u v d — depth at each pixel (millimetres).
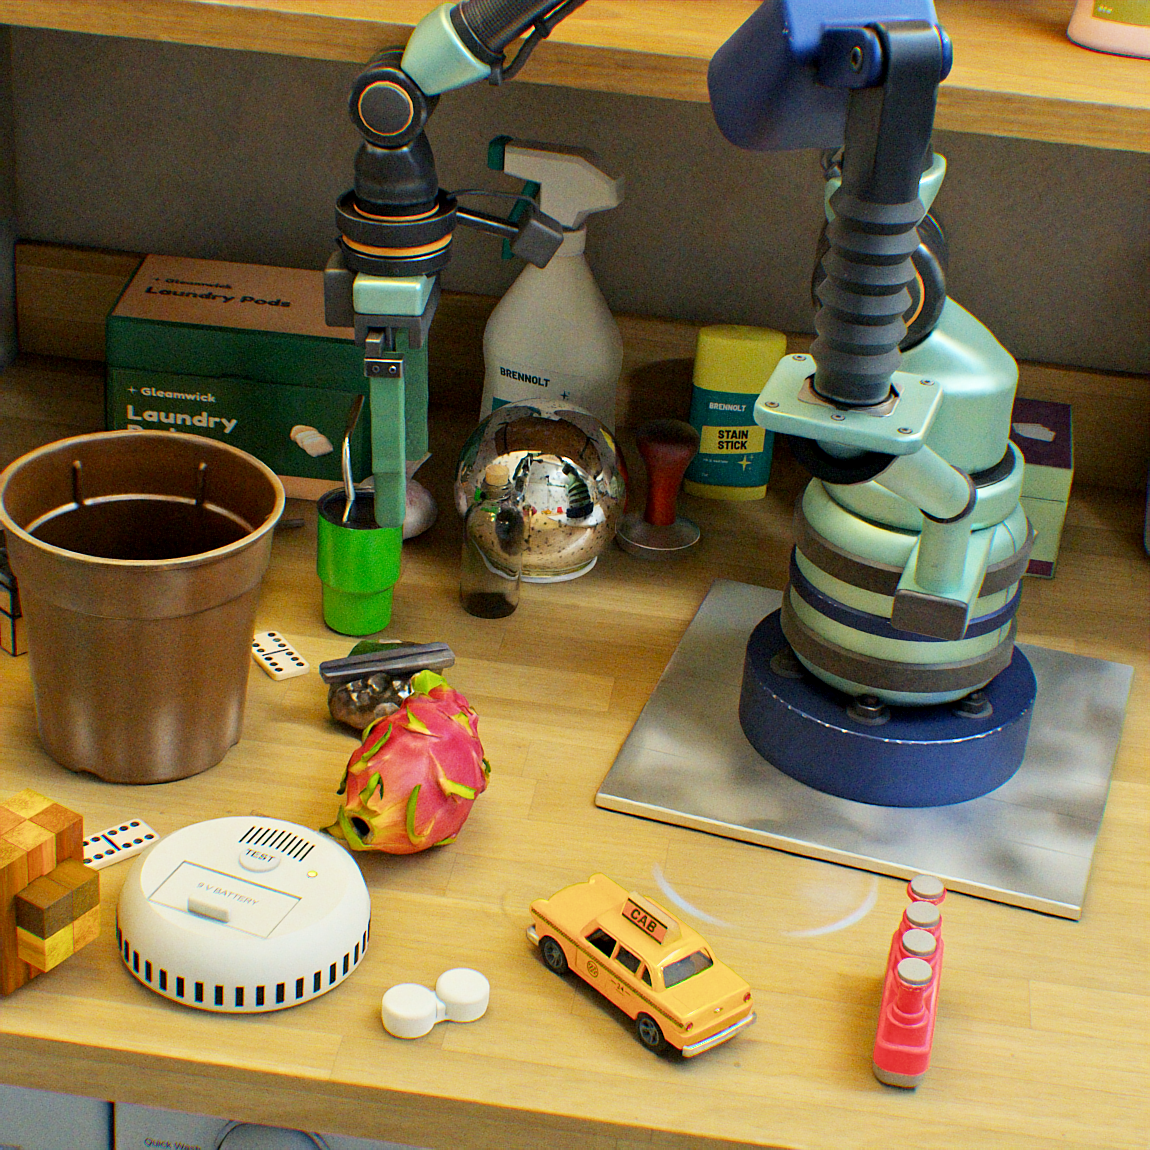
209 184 1873
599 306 1723
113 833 1395
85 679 1405
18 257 1905
